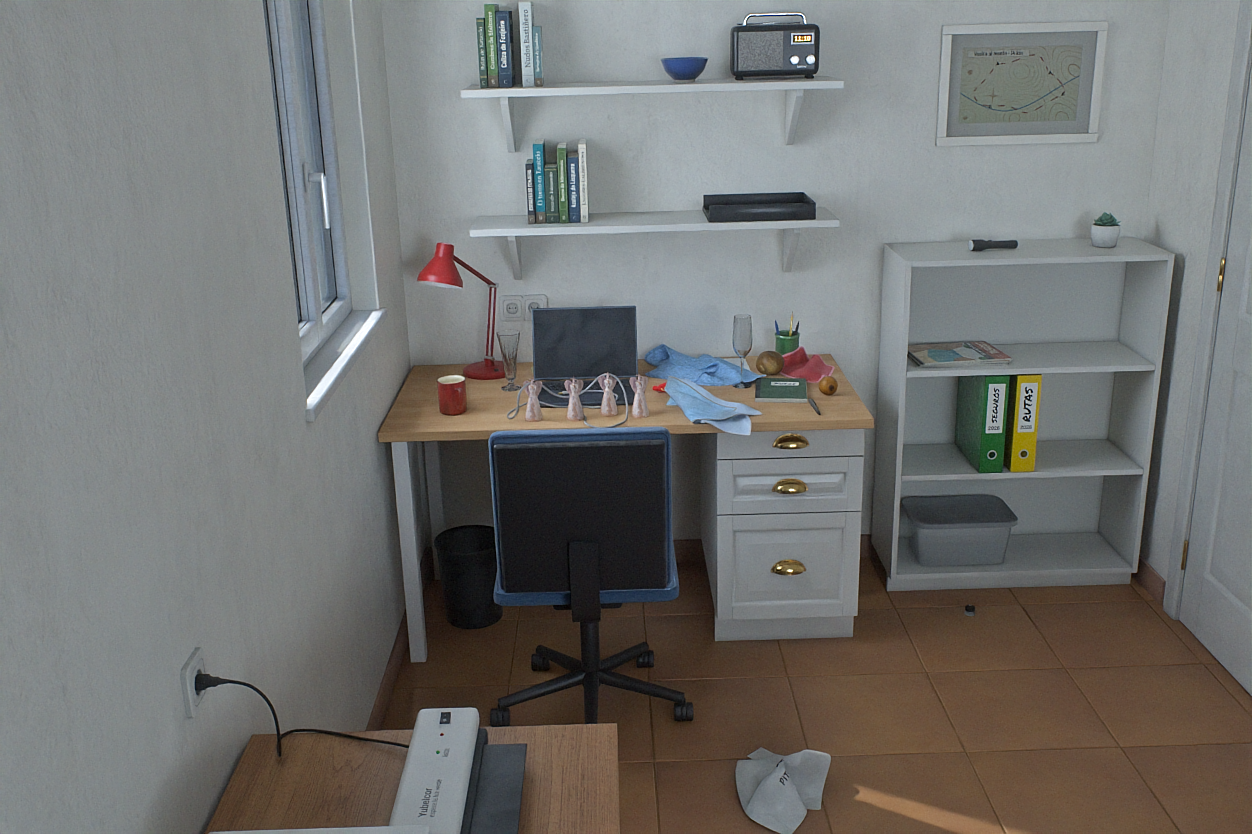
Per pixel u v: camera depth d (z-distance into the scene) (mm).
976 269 3955
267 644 2309
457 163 3839
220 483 2061
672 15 3712
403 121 3796
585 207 3703
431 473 4070
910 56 3763
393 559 3633
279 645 2390
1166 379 3821
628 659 3492
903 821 2897
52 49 1478
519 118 3799
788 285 3981
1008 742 3194
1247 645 3379
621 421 3428
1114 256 3653
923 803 2960
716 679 3530
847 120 3819
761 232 3925
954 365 3793
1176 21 3687
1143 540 4022
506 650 3719
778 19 3721
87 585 1533
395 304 3790
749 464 3498
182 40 1937
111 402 1623
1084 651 3630
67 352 1496
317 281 3010
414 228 3900
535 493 2901
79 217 1541
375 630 3335
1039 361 3826
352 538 3078
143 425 1731
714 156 3847
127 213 1695
